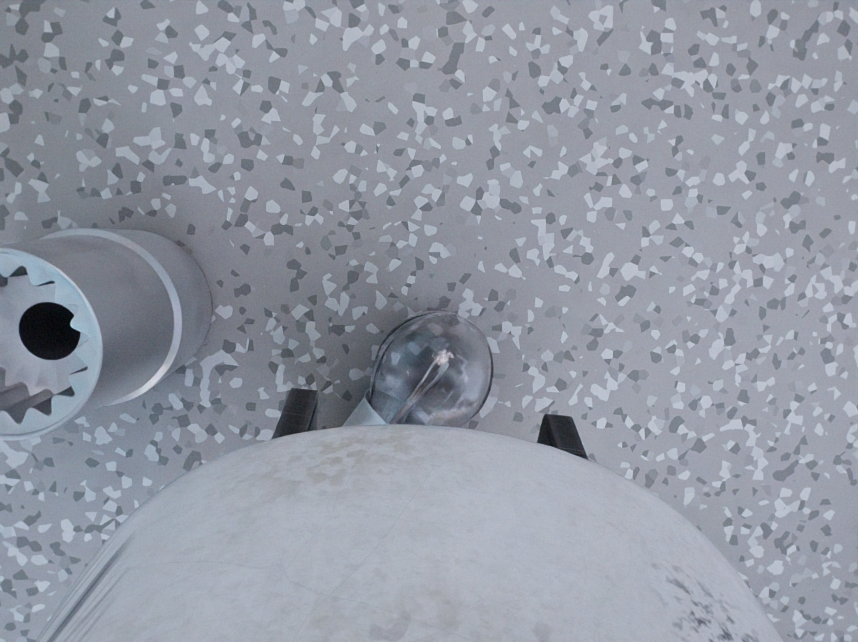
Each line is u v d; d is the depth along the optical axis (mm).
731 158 129
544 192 127
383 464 55
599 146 127
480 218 127
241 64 119
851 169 132
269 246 124
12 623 131
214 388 127
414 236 126
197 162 121
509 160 126
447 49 121
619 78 125
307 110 121
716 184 130
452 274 128
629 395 135
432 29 121
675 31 124
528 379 133
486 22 121
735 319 134
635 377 134
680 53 125
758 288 134
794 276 134
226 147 121
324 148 122
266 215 123
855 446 141
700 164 129
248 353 127
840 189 132
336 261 126
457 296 129
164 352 102
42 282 79
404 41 121
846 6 126
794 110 129
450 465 56
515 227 128
